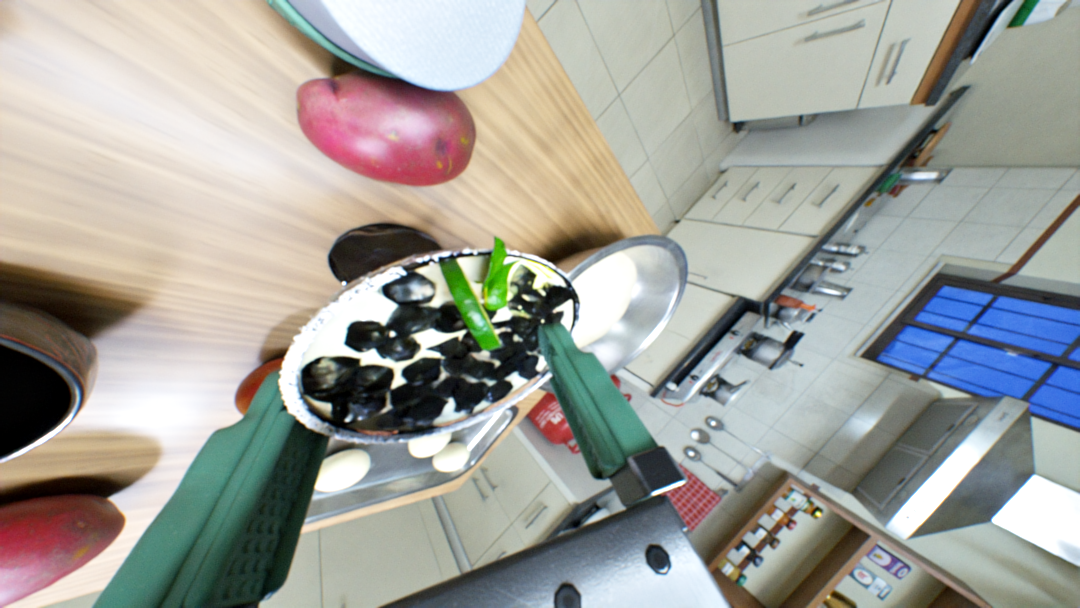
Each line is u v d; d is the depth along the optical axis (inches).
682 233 69.65
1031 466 35.98
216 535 2.27
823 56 42.99
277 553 2.73
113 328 6.24
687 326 57.79
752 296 53.99
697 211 70.49
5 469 6.44
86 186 5.12
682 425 67.37
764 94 52.47
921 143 52.49
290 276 7.62
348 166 5.96
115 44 4.58
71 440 6.83
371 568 49.11
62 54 4.39
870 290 61.06
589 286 13.14
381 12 3.24
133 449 7.65
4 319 4.25
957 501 34.84
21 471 6.61
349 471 10.91
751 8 41.82
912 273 58.79
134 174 5.34
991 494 35.58
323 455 3.60
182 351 7.14
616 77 43.62
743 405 63.02
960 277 58.40
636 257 13.58
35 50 4.26
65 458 6.94
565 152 10.49
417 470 15.81
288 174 6.55
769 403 60.80
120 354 6.53
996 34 36.62
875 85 43.21
